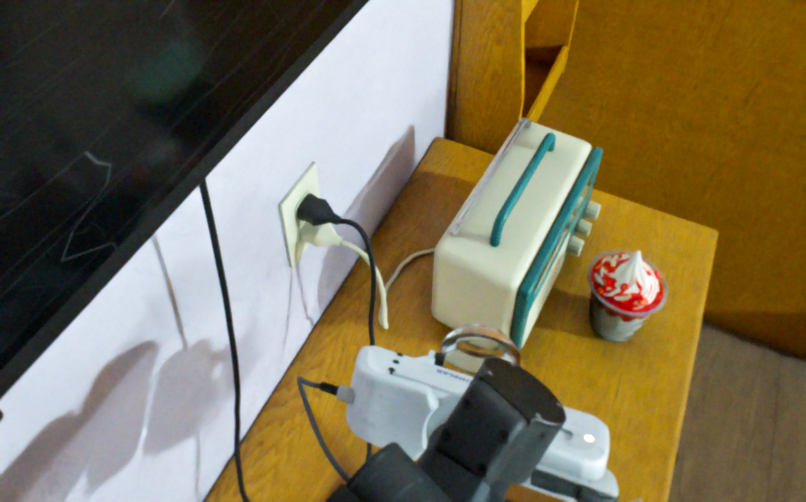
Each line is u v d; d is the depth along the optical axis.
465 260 0.793
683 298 0.913
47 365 0.473
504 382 0.429
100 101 0.287
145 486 0.642
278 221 0.731
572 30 1.383
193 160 0.360
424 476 0.389
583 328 0.890
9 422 0.456
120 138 0.305
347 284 0.963
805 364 1.651
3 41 0.237
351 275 0.974
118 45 0.287
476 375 0.441
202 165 0.370
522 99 1.103
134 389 0.578
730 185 1.479
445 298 0.852
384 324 0.843
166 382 0.621
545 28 1.403
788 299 1.582
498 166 0.885
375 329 0.908
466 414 0.407
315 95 0.722
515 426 0.393
